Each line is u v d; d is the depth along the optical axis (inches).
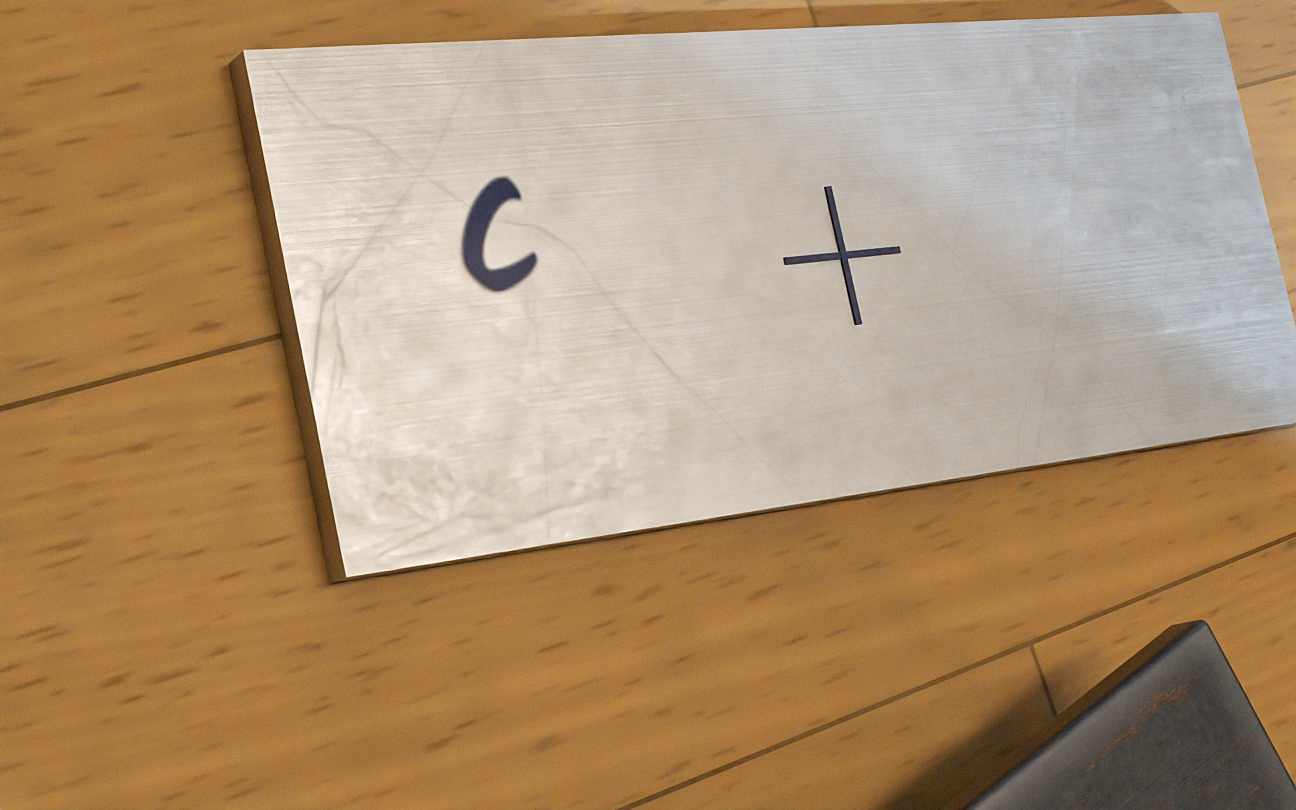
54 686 6.69
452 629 7.32
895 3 8.68
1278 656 8.93
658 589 7.70
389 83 7.46
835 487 7.97
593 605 7.57
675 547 7.76
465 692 7.30
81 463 6.86
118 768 6.73
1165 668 7.82
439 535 7.23
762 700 7.80
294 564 7.11
